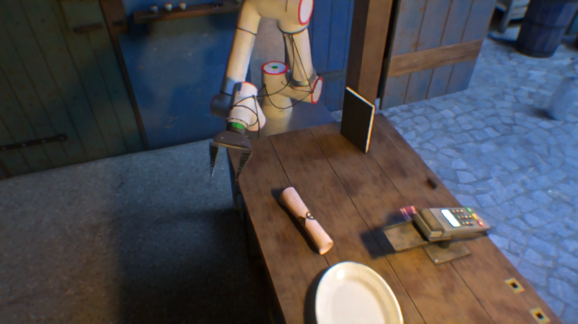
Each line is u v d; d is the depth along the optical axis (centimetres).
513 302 110.1
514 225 240.3
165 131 280.7
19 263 217.2
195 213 244.3
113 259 219.7
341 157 153.3
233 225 237.9
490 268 117.9
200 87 268.1
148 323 193.4
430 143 296.5
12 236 230.2
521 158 285.0
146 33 234.8
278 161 151.3
